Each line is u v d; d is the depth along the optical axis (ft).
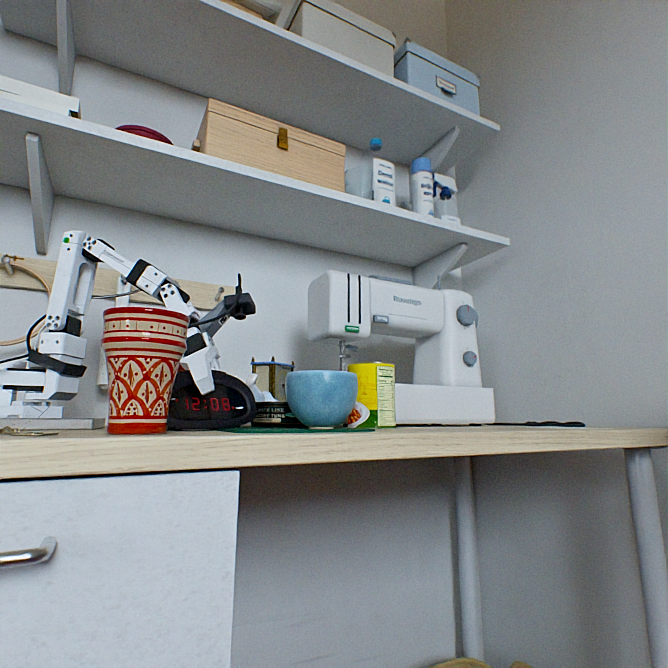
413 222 3.164
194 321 1.853
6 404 1.762
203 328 1.843
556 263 3.429
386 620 3.338
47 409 1.769
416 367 3.108
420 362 3.076
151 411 1.259
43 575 1.013
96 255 1.875
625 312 2.919
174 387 1.623
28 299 2.620
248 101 3.460
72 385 1.874
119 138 2.247
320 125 3.740
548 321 3.444
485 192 4.207
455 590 3.685
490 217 4.116
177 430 1.581
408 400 2.511
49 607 1.007
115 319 1.253
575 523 3.090
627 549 2.768
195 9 2.680
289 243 3.537
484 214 4.191
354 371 2.118
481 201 4.244
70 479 1.073
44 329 2.631
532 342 3.560
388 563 3.434
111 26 2.800
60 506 1.052
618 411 2.899
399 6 4.710
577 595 3.028
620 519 2.823
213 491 1.222
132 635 1.073
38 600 1.000
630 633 2.707
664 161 2.790
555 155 3.532
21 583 0.992
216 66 3.115
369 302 2.643
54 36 2.875
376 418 2.032
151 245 3.018
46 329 2.636
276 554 3.038
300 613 3.042
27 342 1.843
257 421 1.801
